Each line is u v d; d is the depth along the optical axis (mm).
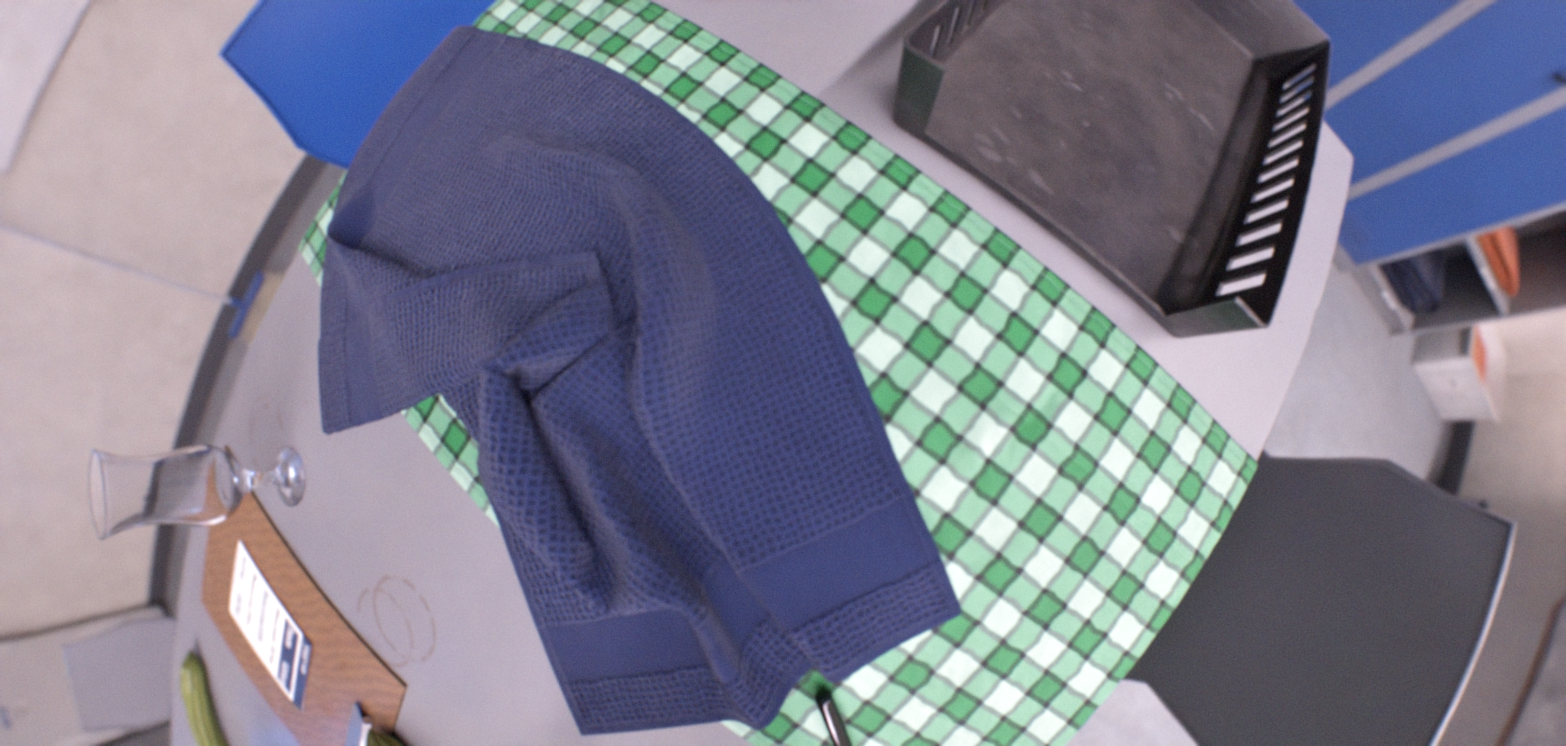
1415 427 932
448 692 204
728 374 216
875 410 219
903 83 200
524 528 172
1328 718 219
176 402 809
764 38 247
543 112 238
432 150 237
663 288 184
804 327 223
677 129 235
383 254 230
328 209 236
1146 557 213
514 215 231
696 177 232
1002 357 225
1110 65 242
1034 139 235
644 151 234
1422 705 151
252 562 204
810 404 218
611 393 205
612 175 205
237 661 194
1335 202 238
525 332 182
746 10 250
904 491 214
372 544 214
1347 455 927
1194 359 225
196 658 185
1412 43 408
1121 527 215
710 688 204
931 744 203
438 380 206
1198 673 368
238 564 204
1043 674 206
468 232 230
